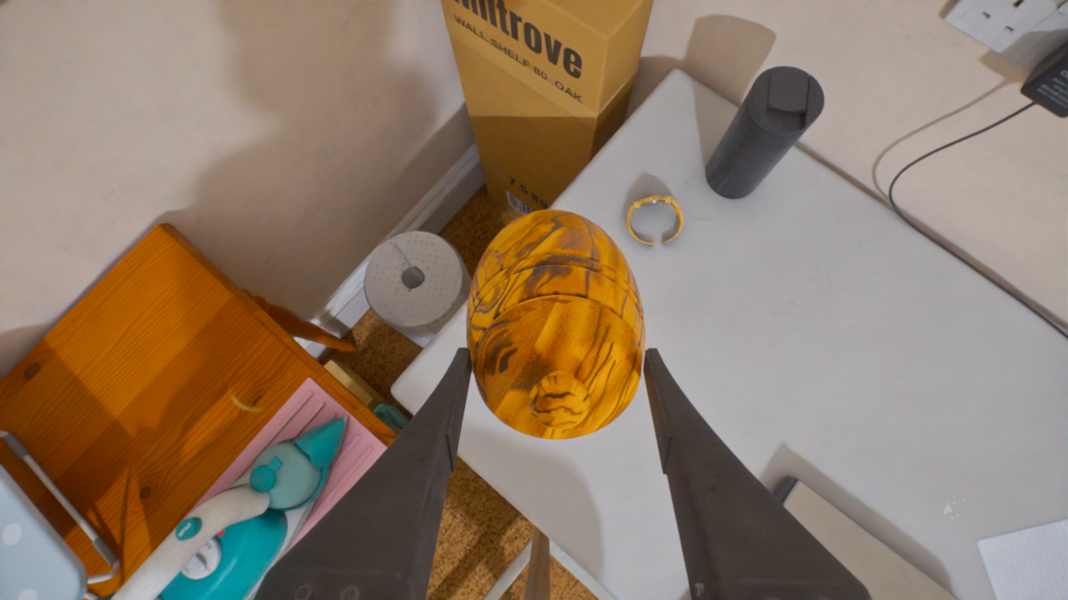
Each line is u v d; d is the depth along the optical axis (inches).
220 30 24.87
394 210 49.26
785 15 23.77
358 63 33.46
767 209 27.14
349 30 31.13
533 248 8.87
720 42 27.53
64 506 24.36
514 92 35.25
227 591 21.24
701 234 26.96
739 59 27.56
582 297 7.87
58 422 25.62
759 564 4.92
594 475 24.43
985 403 24.46
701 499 5.62
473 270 57.16
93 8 20.19
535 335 7.73
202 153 28.52
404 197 49.18
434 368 25.89
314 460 22.85
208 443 25.10
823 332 25.55
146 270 27.32
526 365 7.90
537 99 34.00
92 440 25.35
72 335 26.65
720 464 6.04
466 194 57.69
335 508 5.64
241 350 26.11
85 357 26.34
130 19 21.49
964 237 26.60
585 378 7.95
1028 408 24.33
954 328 25.34
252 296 35.23
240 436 25.12
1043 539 22.97
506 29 29.78
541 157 40.98
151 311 26.78
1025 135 20.65
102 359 26.28
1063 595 22.42
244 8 25.11
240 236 35.07
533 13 27.00
